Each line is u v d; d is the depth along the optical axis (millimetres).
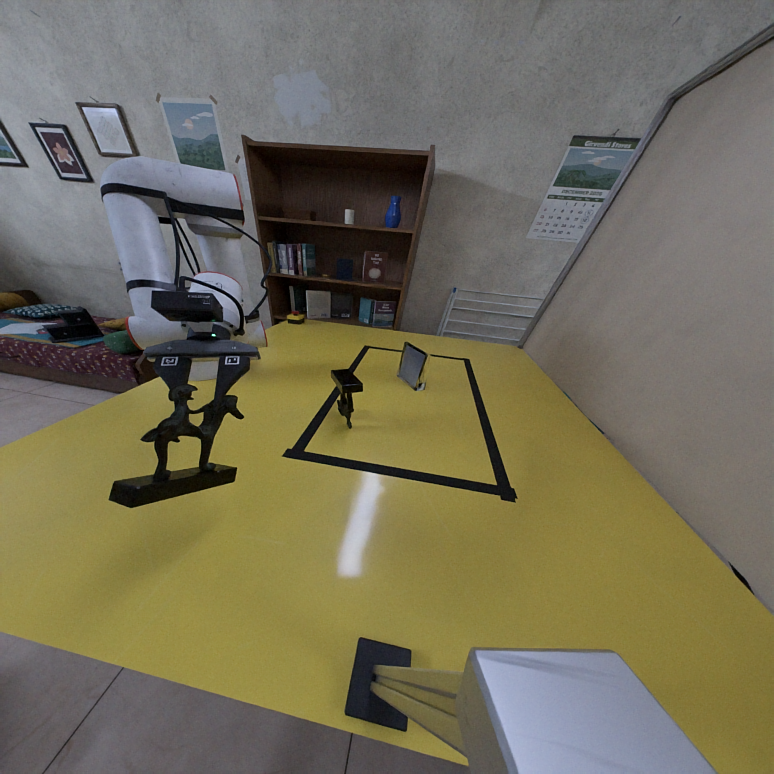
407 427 657
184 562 347
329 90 1110
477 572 368
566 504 487
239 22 1032
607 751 51
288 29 1021
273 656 276
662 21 867
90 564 336
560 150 1104
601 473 569
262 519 409
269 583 334
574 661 66
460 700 68
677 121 736
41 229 1796
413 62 1019
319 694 256
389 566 365
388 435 622
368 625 306
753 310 463
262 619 302
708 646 316
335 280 1380
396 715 242
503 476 536
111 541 362
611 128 1039
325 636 294
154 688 634
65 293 2145
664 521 472
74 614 292
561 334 1038
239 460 513
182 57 1125
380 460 546
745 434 432
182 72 1155
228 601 314
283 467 507
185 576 333
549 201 1216
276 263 1408
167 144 1342
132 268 456
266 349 1037
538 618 326
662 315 629
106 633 281
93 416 591
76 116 1333
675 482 514
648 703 59
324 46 1033
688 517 476
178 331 469
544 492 508
